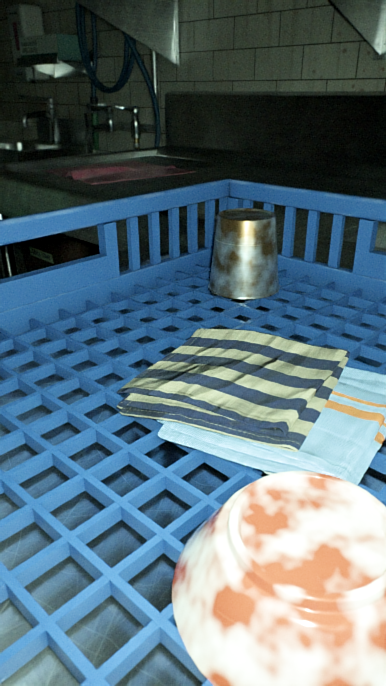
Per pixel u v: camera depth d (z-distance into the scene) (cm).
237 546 19.4
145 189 111.5
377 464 29.5
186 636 19.6
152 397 33.6
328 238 75.3
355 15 108.1
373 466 29.7
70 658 19.2
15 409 34.5
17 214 125.3
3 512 27.4
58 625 20.7
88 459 31.1
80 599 21.4
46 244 168.5
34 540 25.7
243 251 49.3
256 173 130.3
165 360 39.1
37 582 23.5
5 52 224.3
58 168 138.7
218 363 36.7
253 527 20.8
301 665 17.1
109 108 175.8
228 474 29.2
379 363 41.6
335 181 118.7
